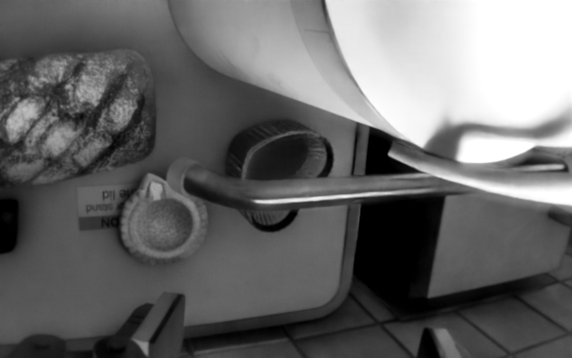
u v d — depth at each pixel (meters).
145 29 0.396
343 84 0.176
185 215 0.443
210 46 0.326
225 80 0.435
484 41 0.122
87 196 0.418
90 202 0.421
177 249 0.444
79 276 0.436
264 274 0.510
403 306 0.597
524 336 0.549
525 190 0.140
